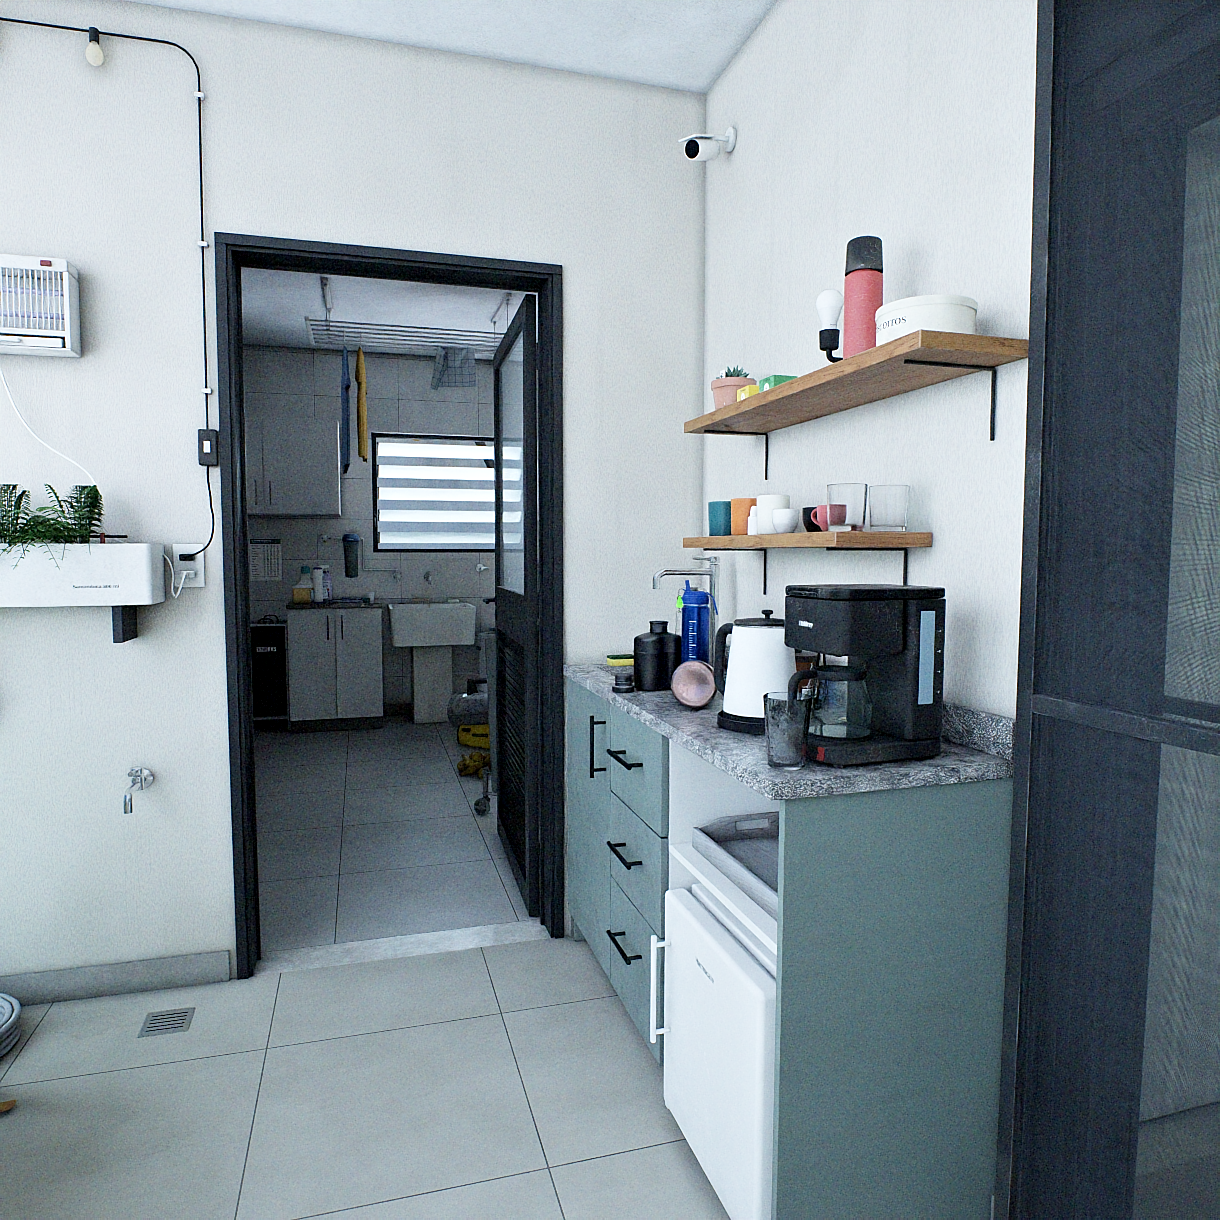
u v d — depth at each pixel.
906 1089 1.430
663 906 1.838
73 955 2.316
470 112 2.465
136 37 2.194
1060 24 1.285
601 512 2.664
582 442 2.630
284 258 2.382
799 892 1.342
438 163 2.449
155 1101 1.888
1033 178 1.322
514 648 3.816
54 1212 1.561
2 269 2.100
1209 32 1.104
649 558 2.720
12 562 2.065
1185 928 1.129
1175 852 1.117
